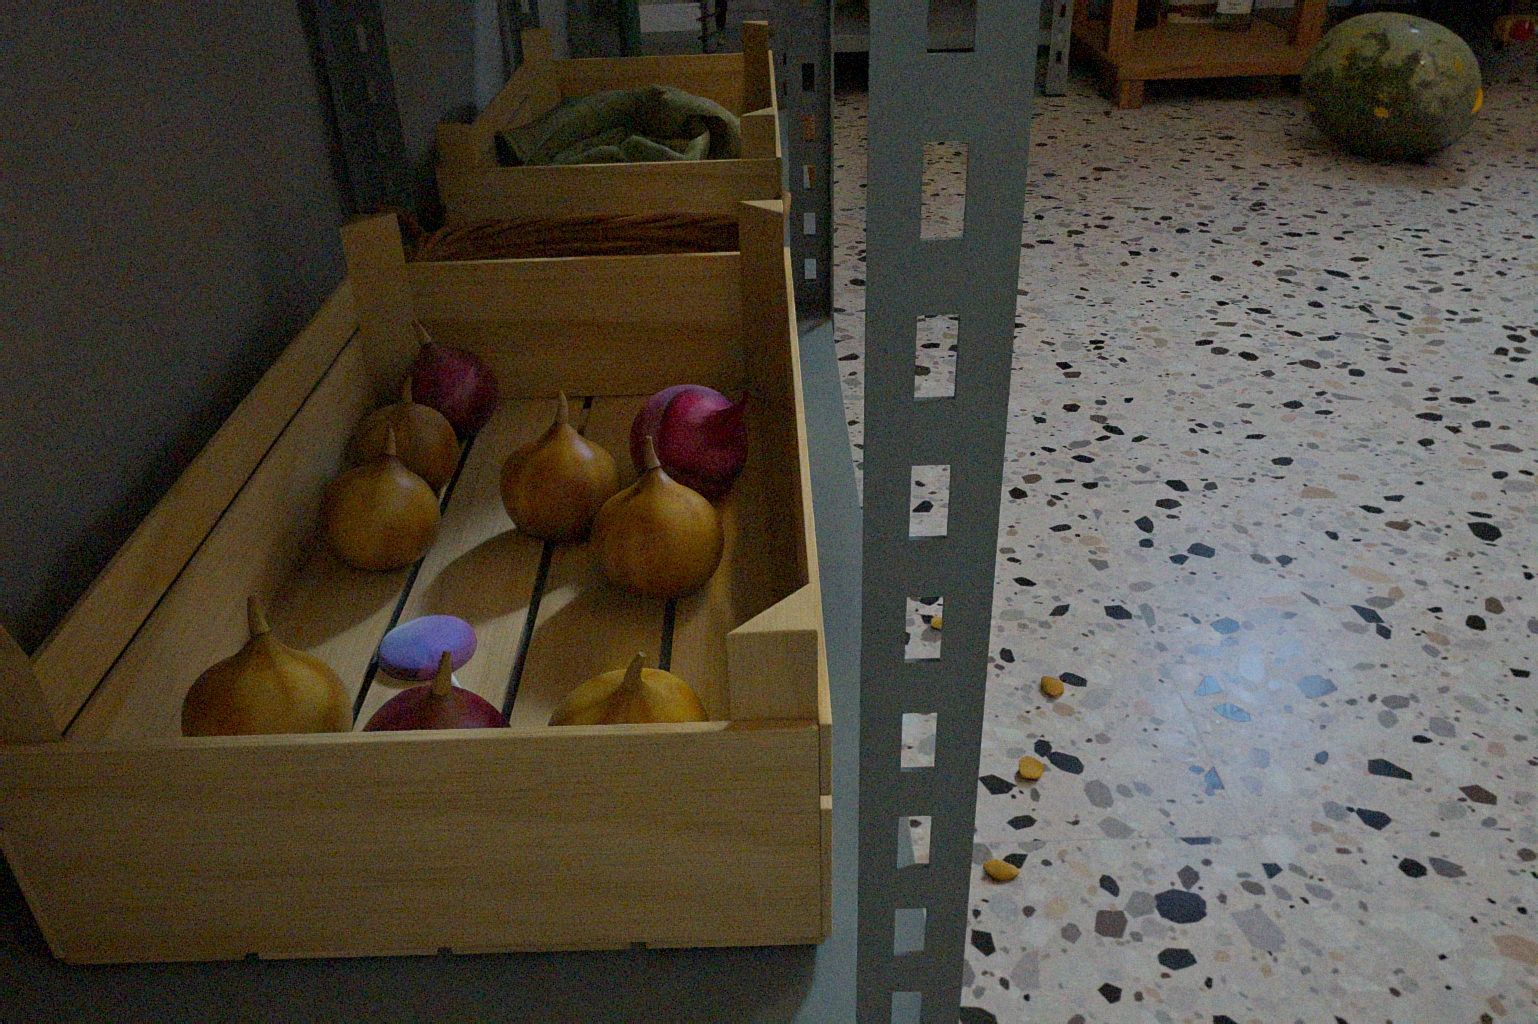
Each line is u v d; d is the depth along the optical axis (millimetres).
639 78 1490
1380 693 775
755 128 1043
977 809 699
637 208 1071
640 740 415
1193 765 724
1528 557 903
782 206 808
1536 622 834
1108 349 1255
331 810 430
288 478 701
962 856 374
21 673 406
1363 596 867
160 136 694
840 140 2032
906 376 292
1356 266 1441
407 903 455
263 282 831
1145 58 2166
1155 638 832
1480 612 846
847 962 467
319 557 716
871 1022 414
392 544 667
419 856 442
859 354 1264
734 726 416
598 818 433
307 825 434
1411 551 914
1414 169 1780
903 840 520
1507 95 2157
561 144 1251
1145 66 2117
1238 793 703
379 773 422
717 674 609
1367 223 1576
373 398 856
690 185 1061
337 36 947
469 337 869
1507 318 1292
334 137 979
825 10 941
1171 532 948
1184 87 2294
